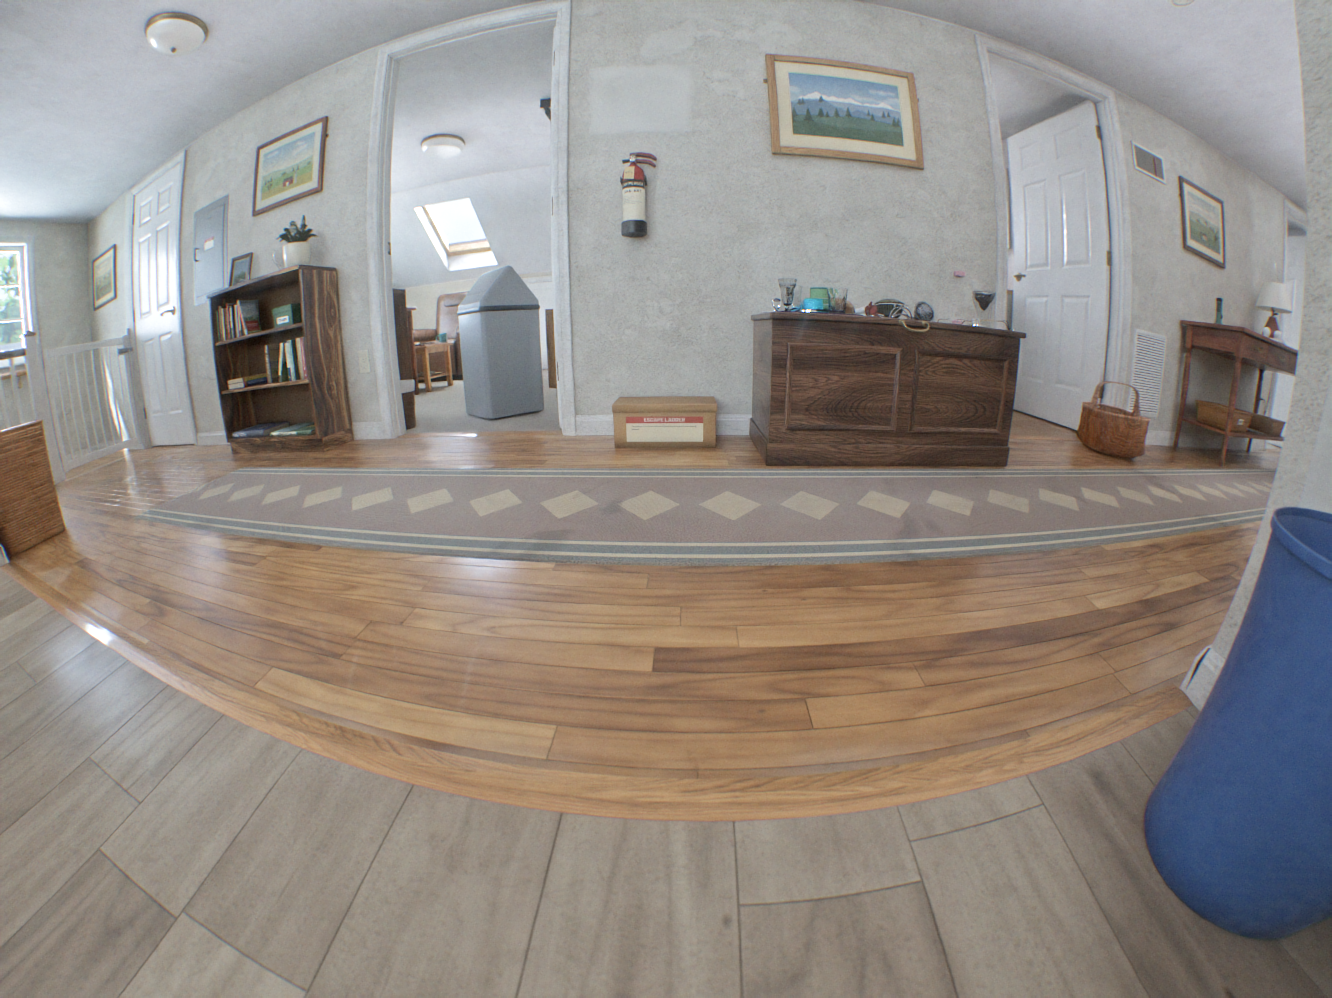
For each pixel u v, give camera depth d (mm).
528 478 1475
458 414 2703
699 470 1529
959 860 299
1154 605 595
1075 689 474
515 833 373
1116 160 1423
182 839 235
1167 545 798
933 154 1589
